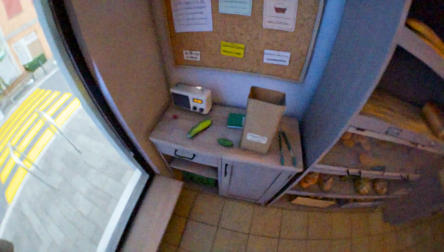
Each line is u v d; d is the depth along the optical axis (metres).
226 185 1.114
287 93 0.839
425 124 0.353
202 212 1.331
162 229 0.857
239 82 0.882
